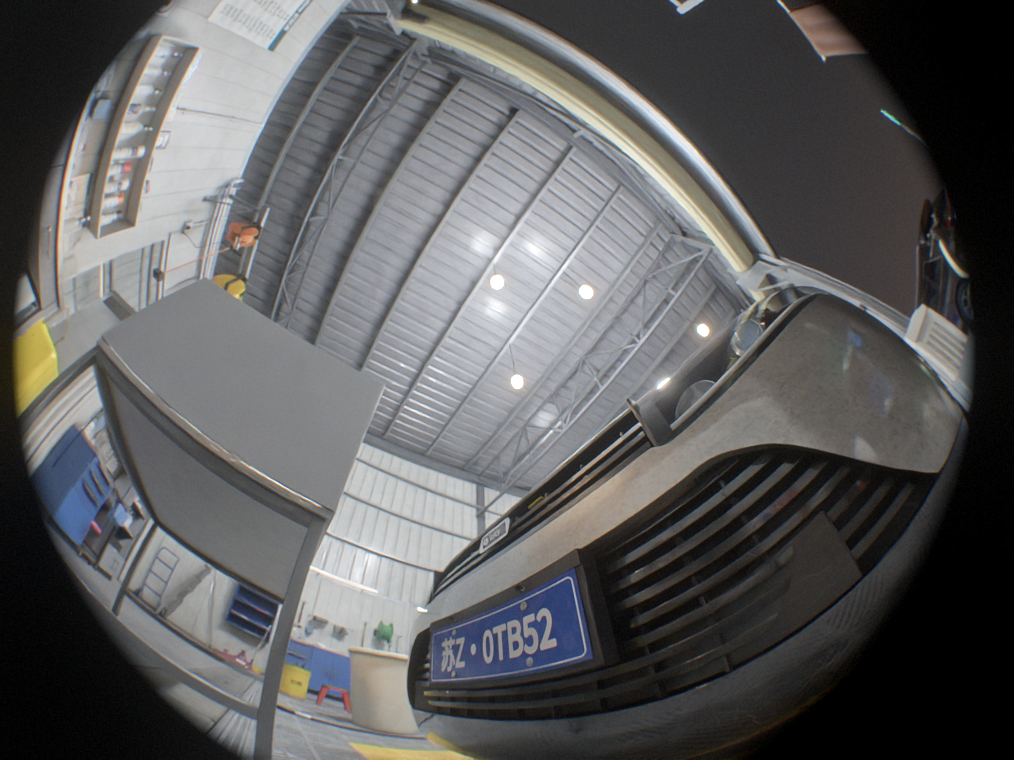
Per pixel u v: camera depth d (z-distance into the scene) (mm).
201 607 1950
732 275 5252
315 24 1314
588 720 167
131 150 595
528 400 7508
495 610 403
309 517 576
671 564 283
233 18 589
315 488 634
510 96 4003
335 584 3882
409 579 4850
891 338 169
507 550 532
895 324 1121
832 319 260
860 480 139
